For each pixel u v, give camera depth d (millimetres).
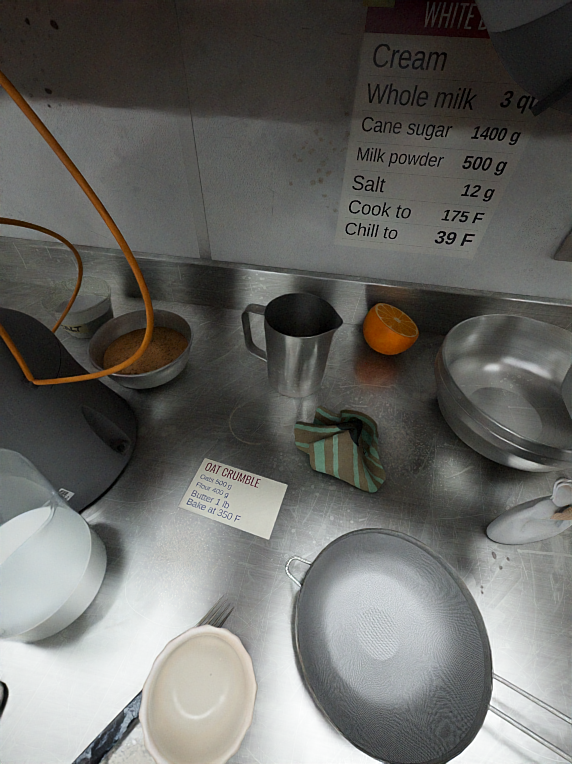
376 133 485
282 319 568
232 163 554
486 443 454
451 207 539
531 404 558
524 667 351
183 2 429
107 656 348
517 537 409
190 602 381
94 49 477
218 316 716
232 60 461
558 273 598
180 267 676
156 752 253
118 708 323
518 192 519
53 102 532
